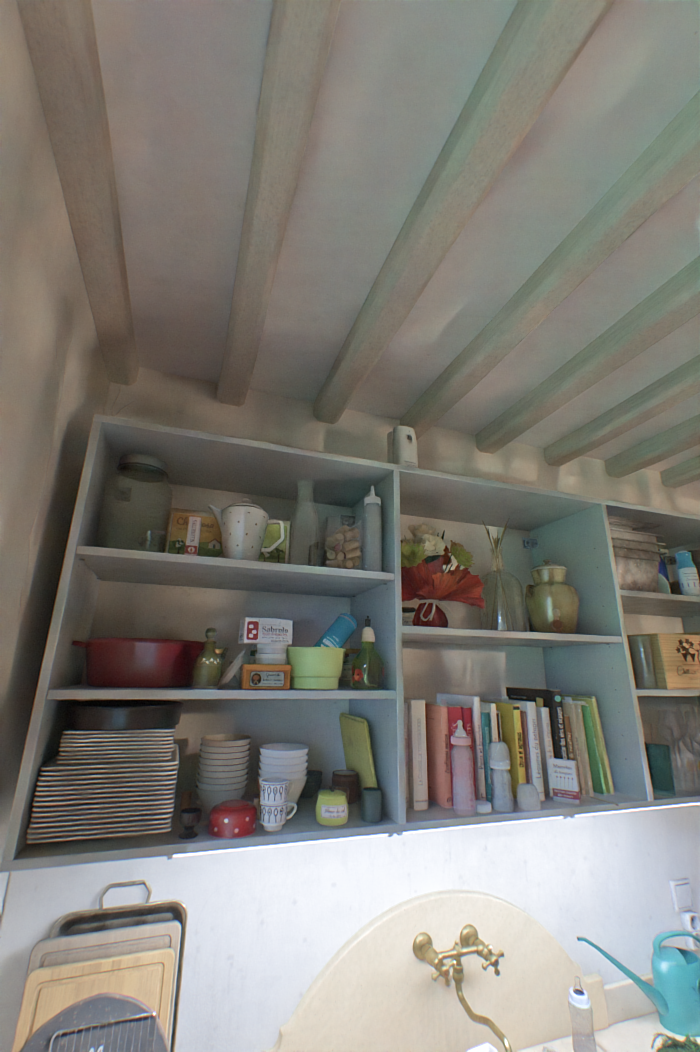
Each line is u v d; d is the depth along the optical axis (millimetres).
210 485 1469
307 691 1080
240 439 1200
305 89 735
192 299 1254
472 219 1019
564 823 1578
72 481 1218
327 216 1018
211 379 1600
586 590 1581
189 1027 1113
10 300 736
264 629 1125
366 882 1328
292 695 1066
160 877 1177
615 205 931
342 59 756
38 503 979
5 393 759
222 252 1111
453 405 1596
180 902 1159
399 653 1176
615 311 1270
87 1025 984
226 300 1255
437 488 1460
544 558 1786
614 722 1423
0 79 626
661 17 701
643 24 709
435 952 1244
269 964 1199
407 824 1065
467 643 1599
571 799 1256
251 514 1191
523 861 1495
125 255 1124
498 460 1943
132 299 1258
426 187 932
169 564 1096
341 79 782
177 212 1015
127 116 840
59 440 1068
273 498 1566
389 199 979
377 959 1256
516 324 1224
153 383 1543
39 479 968
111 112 834
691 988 1413
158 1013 1041
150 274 1177
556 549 1733
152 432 1143
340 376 1459
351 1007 1206
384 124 845
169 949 1091
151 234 1068
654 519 1714
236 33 727
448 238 979
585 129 847
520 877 1477
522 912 1419
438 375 1557
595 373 1412
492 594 1745
